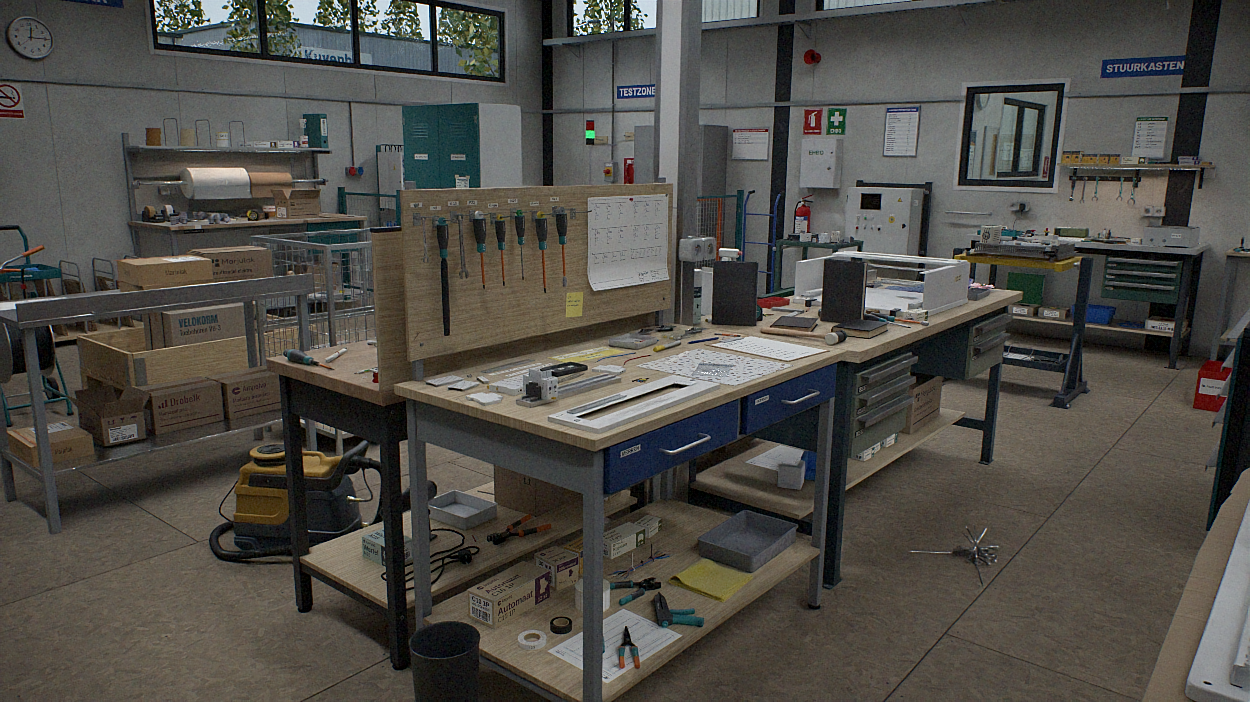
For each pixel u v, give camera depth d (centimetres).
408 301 225.7
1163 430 494.2
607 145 1029.2
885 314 353.7
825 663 262.0
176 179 762.8
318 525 322.6
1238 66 641.6
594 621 198.8
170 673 253.3
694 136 307.7
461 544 291.8
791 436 315.2
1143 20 674.2
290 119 835.1
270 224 750.6
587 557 196.5
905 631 280.3
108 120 715.1
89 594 298.0
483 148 661.0
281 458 326.1
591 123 723.5
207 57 767.3
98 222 720.4
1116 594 305.8
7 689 244.9
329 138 869.3
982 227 561.2
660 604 247.0
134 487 393.5
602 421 195.4
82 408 376.0
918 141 798.0
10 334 474.6
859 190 799.6
